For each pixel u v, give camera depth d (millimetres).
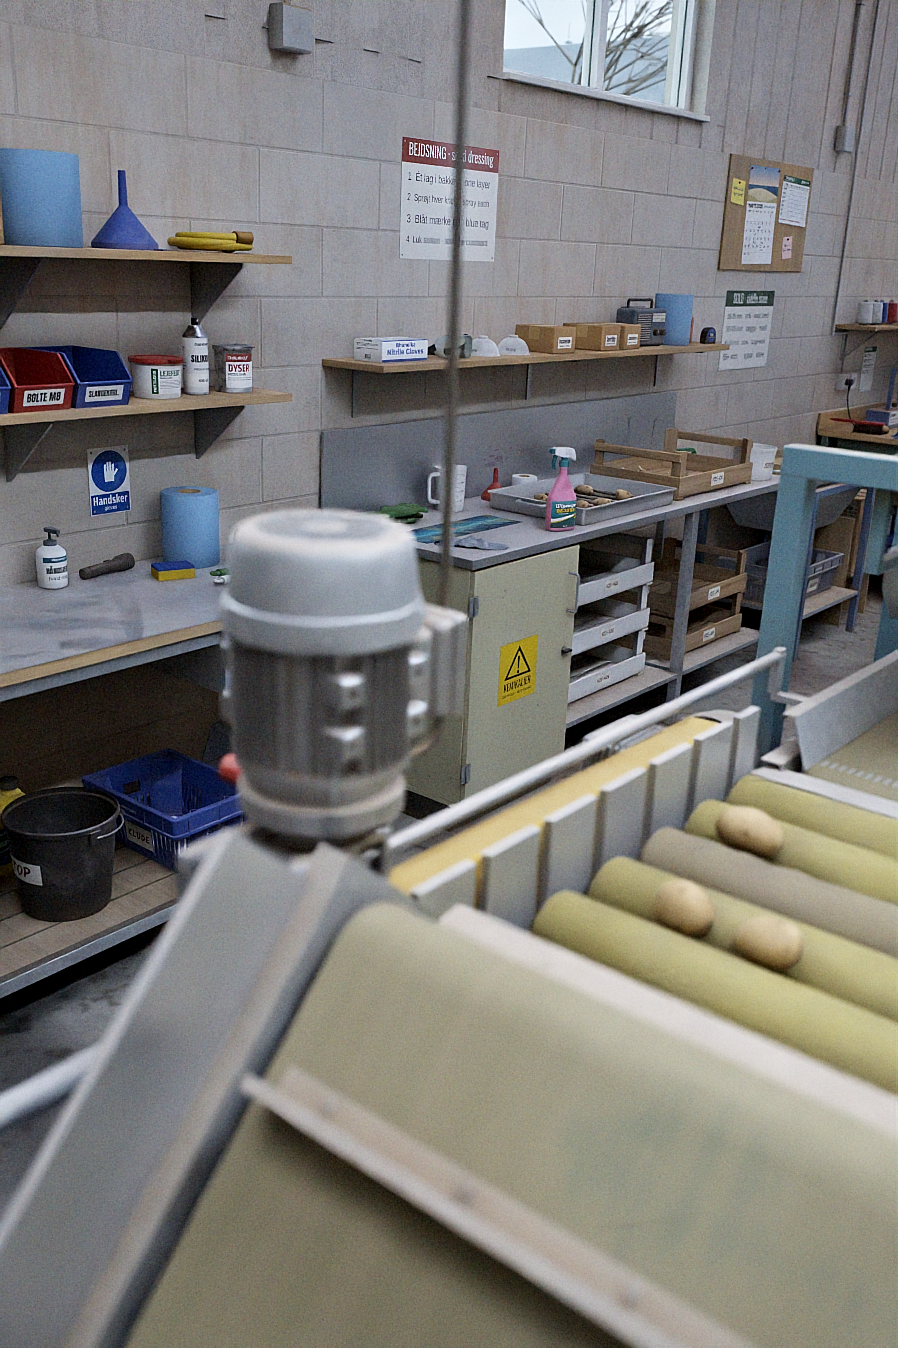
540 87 4316
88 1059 976
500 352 4284
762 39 5394
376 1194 760
